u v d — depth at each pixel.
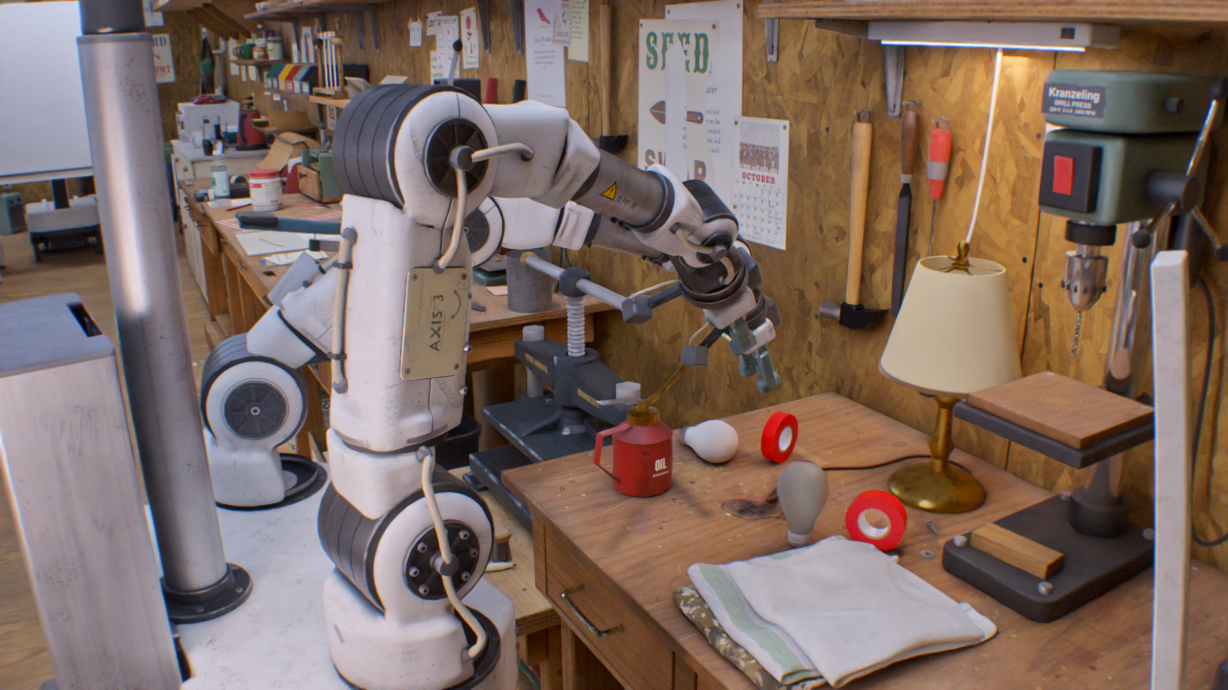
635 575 1.016
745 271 0.918
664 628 0.924
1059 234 1.127
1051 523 1.052
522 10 2.362
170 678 0.673
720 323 0.932
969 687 0.822
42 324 0.649
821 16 1.154
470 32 2.683
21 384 0.565
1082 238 0.875
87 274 6.138
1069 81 0.825
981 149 1.211
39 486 0.585
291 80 3.843
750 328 1.127
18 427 0.569
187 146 5.406
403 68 3.279
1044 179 0.865
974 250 1.250
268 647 0.705
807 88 1.490
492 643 0.714
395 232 0.582
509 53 2.471
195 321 5.058
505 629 0.741
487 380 2.520
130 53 0.620
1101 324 1.094
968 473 1.207
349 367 0.621
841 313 1.459
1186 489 0.352
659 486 1.192
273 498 0.918
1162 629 0.367
